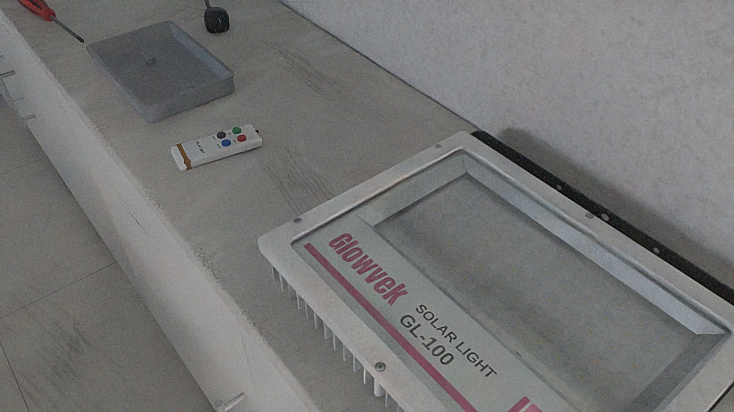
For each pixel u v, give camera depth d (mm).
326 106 797
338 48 910
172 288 934
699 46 500
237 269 589
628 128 590
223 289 572
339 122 770
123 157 715
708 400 440
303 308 555
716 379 453
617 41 557
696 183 558
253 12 996
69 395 1354
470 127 765
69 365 1409
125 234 1115
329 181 686
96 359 1422
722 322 494
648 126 571
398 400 446
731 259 564
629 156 603
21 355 1428
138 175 691
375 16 834
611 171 630
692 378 453
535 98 668
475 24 690
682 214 585
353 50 906
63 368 1404
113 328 1486
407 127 764
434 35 755
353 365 493
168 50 894
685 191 571
